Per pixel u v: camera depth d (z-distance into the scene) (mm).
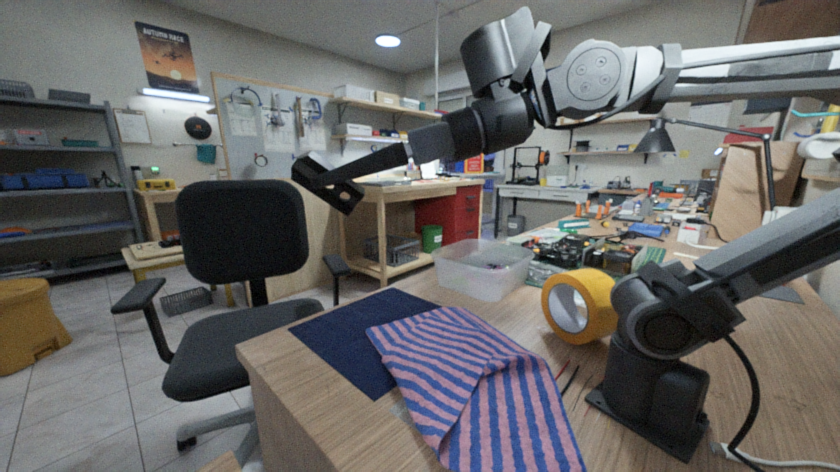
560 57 3731
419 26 3547
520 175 4355
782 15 888
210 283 1141
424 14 3287
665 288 287
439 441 295
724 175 1113
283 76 3978
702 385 294
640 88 268
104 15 2786
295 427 350
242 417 1113
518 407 357
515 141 319
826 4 830
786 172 1016
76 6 2664
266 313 1160
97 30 2770
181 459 1073
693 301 273
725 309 273
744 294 281
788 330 527
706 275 303
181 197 1067
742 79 247
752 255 277
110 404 1318
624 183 3529
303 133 2195
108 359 1618
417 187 2344
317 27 3606
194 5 3123
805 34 1021
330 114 2363
